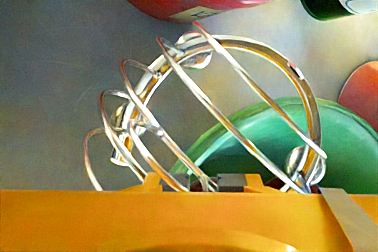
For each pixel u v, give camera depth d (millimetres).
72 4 341
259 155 188
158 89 381
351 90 499
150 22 377
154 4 351
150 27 377
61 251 90
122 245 64
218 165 407
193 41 273
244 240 64
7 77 317
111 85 358
